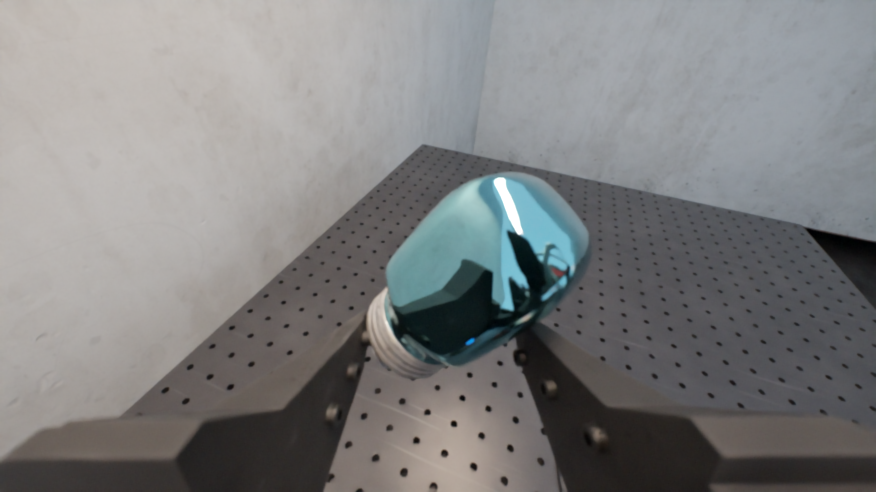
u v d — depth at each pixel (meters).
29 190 0.283
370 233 0.485
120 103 0.326
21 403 0.317
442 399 0.300
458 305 0.085
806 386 0.332
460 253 0.082
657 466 0.054
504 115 1.921
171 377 0.302
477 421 0.287
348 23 0.620
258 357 0.322
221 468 0.053
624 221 0.549
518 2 1.575
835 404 0.318
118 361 0.392
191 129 0.399
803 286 0.449
